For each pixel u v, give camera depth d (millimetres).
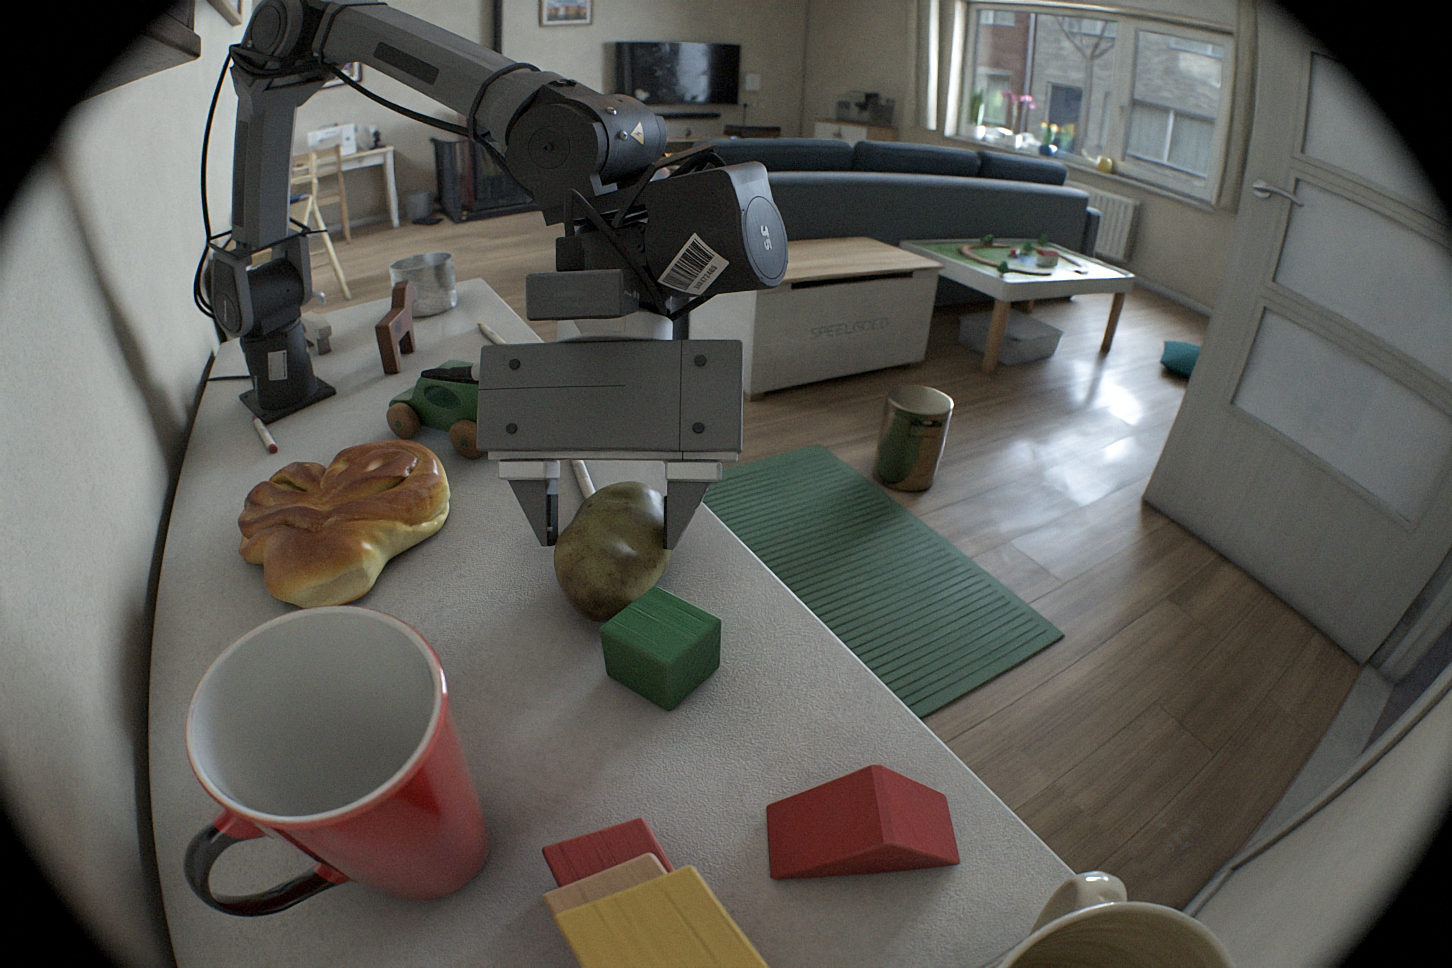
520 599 381
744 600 387
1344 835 462
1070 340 2848
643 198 316
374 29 289
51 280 260
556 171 309
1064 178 2981
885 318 2222
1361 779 567
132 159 398
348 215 4783
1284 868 565
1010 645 1336
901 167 2523
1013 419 2159
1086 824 984
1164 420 2247
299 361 551
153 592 376
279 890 180
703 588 394
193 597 360
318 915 211
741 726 316
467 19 4117
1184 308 3647
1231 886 718
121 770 236
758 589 394
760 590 394
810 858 243
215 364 675
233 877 216
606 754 300
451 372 373
